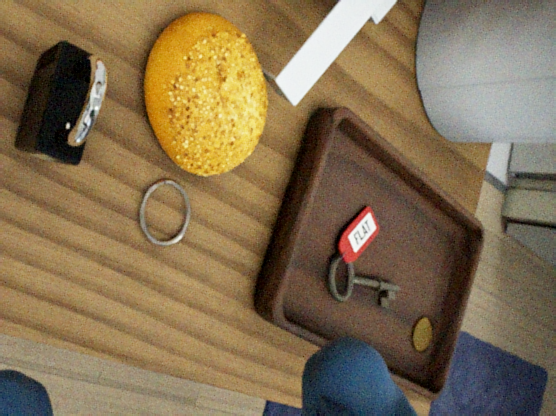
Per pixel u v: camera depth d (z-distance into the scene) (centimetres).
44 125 19.3
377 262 35.5
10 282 23.9
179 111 24.5
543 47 29.2
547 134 32.0
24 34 23.4
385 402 11.0
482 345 190.2
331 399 11.2
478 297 187.4
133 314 27.2
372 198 34.8
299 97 26.4
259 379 31.9
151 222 27.3
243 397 136.6
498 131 34.4
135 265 27.0
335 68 33.0
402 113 36.5
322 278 33.0
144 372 121.2
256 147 30.4
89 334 26.1
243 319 30.9
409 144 37.2
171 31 25.1
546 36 29.0
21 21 23.3
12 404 11.1
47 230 24.6
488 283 189.9
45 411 11.9
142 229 27.1
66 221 25.0
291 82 26.0
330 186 32.8
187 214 28.0
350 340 11.6
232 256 30.1
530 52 29.9
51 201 24.6
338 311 34.0
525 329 205.5
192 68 24.3
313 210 32.2
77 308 25.6
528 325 206.5
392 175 35.4
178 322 28.6
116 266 26.5
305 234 32.0
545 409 218.7
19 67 23.4
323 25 25.3
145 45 26.4
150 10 26.3
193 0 27.5
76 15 24.5
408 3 35.9
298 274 32.0
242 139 25.9
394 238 36.2
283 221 30.7
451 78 34.5
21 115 23.6
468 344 185.7
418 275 37.9
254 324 31.3
